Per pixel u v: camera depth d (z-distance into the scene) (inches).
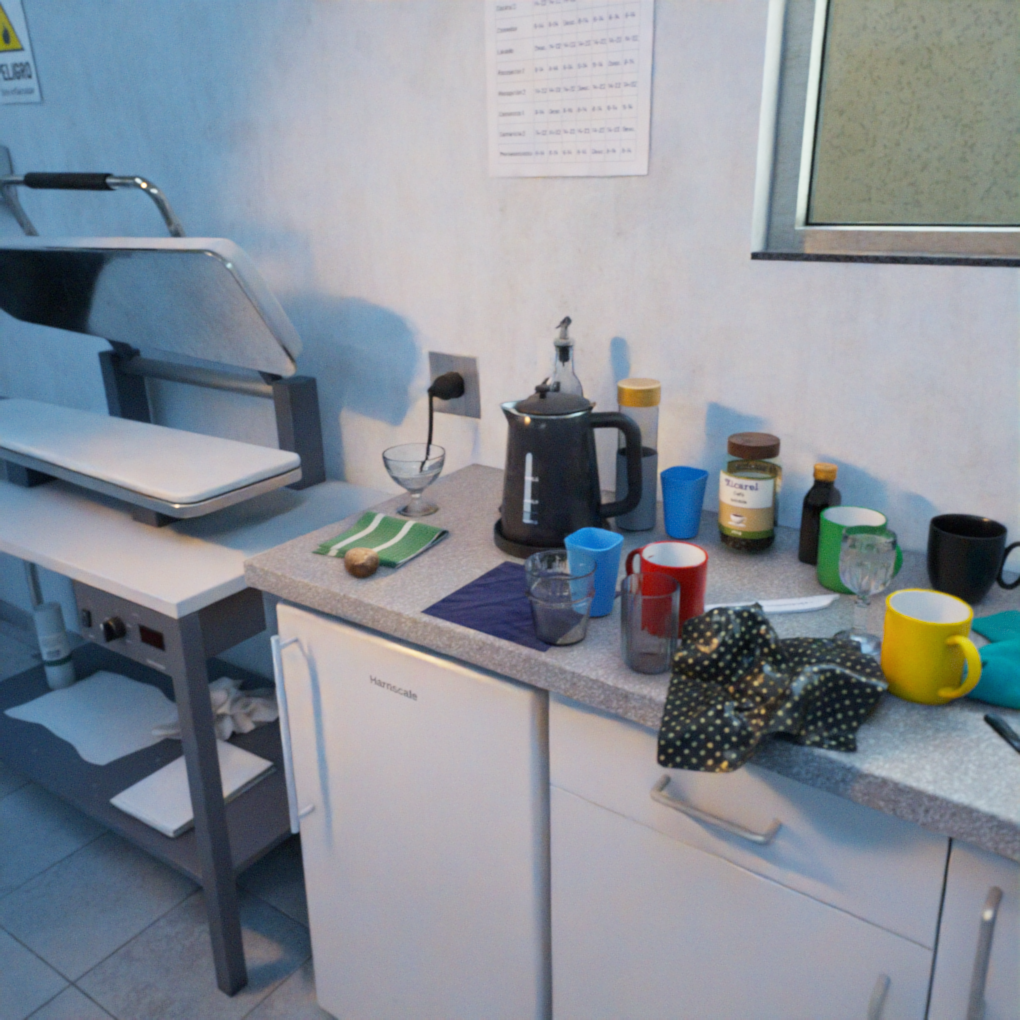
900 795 34.60
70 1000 69.70
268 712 86.86
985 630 44.51
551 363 64.31
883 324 51.39
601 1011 49.26
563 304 62.68
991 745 36.50
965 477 51.27
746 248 54.49
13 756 83.06
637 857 44.68
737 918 42.22
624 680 41.13
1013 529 50.66
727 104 52.87
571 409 51.80
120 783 78.96
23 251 74.83
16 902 78.87
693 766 37.62
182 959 72.68
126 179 66.44
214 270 62.52
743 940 42.39
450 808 51.79
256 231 77.91
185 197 81.78
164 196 66.16
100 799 77.10
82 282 73.89
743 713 38.42
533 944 50.98
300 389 75.83
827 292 52.59
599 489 54.58
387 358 73.52
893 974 38.40
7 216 98.65
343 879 59.94
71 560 65.20
